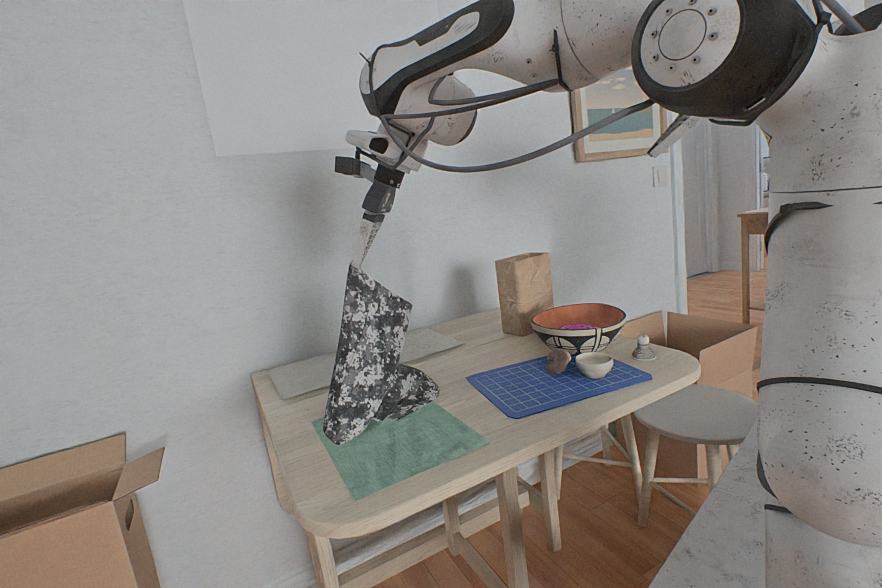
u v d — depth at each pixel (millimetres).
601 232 1765
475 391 869
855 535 293
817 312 330
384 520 559
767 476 330
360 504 578
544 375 896
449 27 511
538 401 788
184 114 1083
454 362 1037
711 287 4189
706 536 681
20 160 954
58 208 991
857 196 305
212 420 1177
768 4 292
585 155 1642
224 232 1148
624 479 1666
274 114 1175
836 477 288
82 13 978
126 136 1035
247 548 1251
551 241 1652
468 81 1430
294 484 641
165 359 1114
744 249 2833
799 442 306
